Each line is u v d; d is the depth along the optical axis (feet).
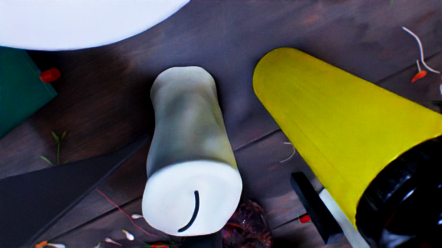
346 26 0.627
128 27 0.263
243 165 0.787
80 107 0.611
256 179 0.826
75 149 0.664
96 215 0.787
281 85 0.469
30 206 0.200
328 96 0.351
